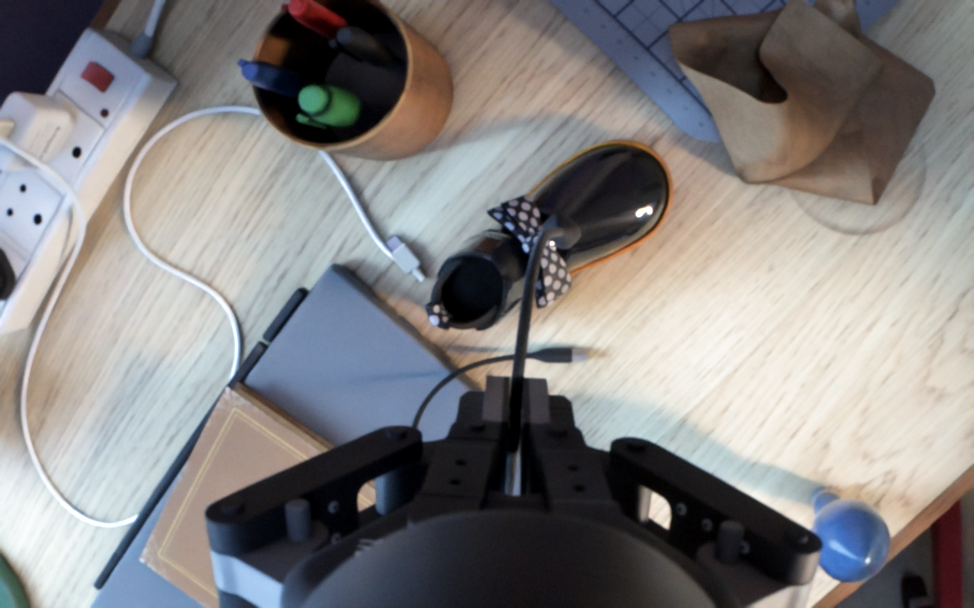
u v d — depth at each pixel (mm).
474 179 436
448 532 109
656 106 397
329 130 427
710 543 169
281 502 166
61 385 546
